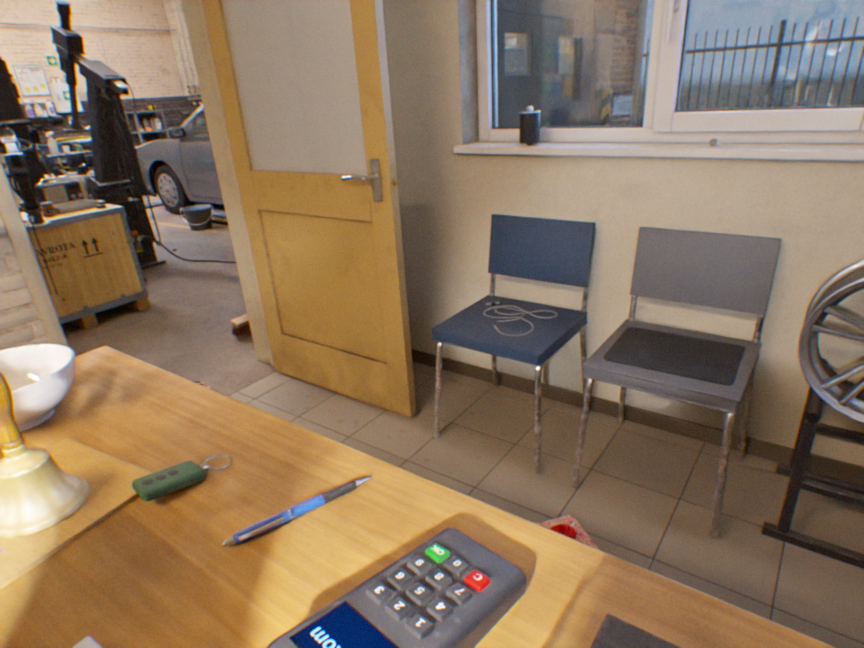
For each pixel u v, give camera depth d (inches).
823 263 66.39
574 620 15.25
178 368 115.98
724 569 61.68
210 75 92.93
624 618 15.22
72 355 26.91
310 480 21.41
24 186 116.37
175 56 425.66
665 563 62.92
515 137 88.09
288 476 21.71
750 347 69.24
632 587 16.13
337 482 21.21
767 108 68.41
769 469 76.67
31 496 19.42
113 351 33.77
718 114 70.39
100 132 162.24
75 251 133.94
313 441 23.81
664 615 15.24
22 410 24.55
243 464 22.58
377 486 20.87
